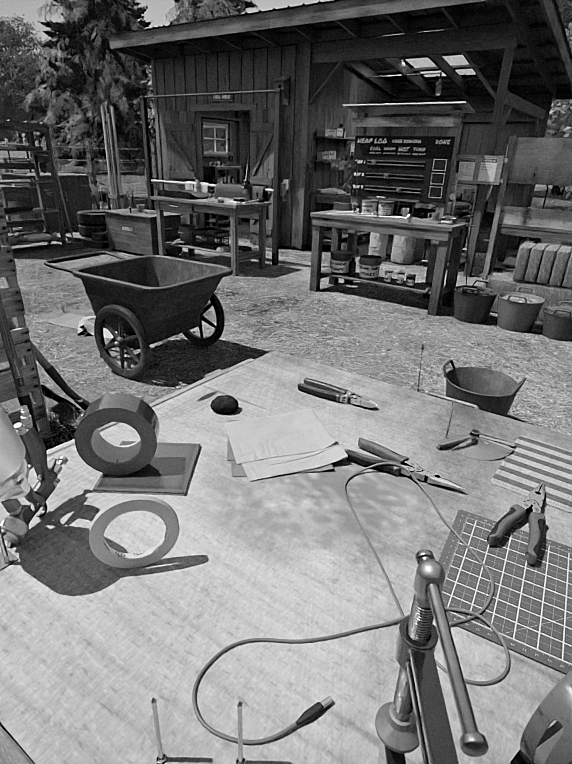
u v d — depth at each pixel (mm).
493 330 4551
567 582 645
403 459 867
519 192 8556
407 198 5278
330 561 669
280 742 461
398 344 4122
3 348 2107
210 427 985
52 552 667
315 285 5615
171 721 474
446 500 797
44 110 29356
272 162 7591
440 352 3981
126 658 532
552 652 552
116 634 557
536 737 397
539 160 5761
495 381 2908
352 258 5424
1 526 661
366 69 8002
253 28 6577
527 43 5996
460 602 610
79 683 505
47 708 482
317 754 452
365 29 6375
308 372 1251
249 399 1103
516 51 6775
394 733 385
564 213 5791
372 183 5444
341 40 7119
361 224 5032
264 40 7214
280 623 578
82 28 27514
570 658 546
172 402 1078
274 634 564
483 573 655
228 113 10223
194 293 3326
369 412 1065
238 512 754
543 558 683
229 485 815
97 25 27033
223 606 597
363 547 695
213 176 10346
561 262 4574
